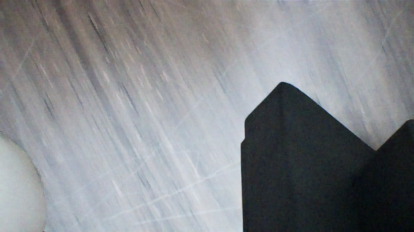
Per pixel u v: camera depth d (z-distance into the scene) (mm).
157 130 251
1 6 241
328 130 111
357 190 101
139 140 252
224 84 250
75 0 242
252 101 251
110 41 245
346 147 111
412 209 91
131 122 250
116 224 257
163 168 254
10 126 249
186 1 244
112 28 244
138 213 256
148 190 255
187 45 247
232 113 252
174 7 244
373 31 249
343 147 110
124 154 252
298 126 105
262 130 106
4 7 241
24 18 242
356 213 98
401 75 252
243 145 112
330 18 248
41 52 245
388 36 250
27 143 250
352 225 94
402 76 253
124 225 257
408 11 249
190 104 250
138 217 257
